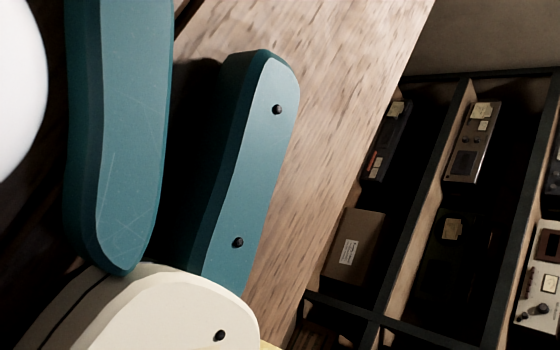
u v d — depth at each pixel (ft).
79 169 0.414
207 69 0.600
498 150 5.441
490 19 4.690
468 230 4.749
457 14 4.807
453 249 4.732
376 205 6.136
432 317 5.318
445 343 3.813
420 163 6.428
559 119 4.772
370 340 4.177
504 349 3.830
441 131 5.208
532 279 3.937
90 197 0.408
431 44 5.371
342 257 5.124
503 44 4.921
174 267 0.519
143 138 0.440
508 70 5.217
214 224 0.518
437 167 4.953
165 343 0.466
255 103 0.547
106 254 0.423
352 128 0.914
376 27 0.944
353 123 0.915
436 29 5.123
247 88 0.543
